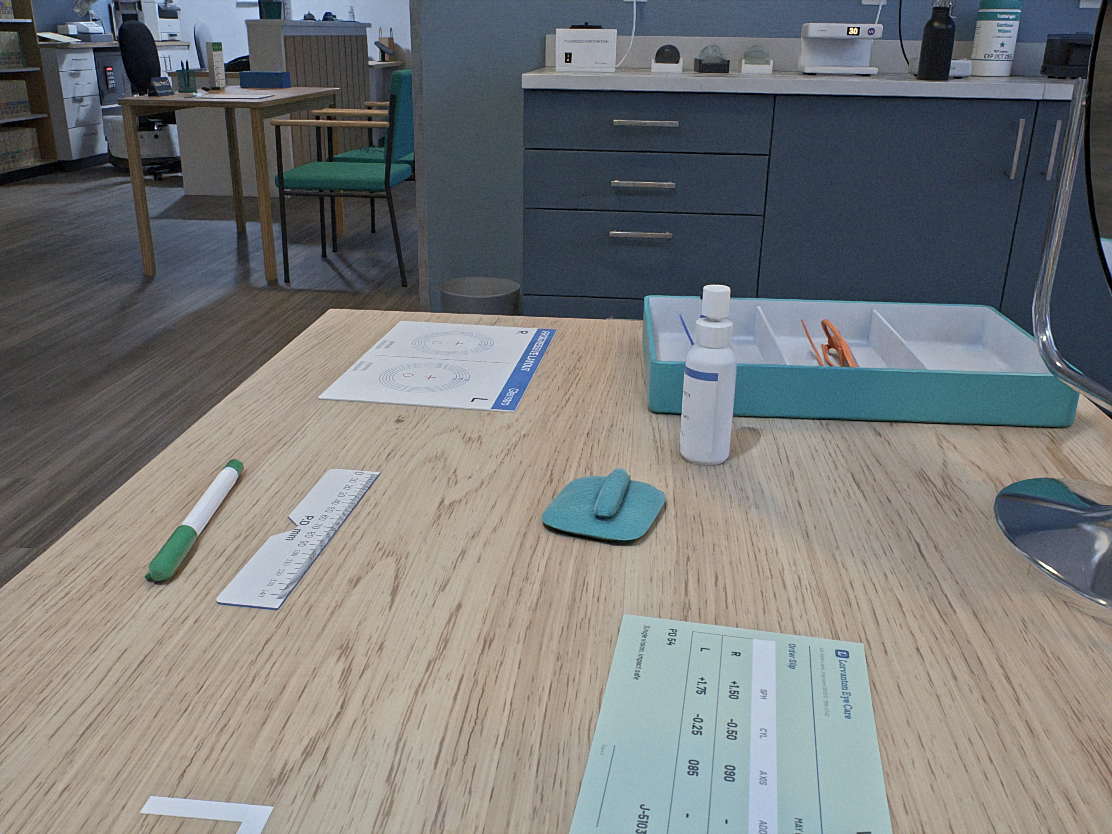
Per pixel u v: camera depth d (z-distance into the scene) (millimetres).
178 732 379
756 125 2415
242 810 341
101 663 419
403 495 575
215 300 3913
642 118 2435
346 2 8683
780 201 2475
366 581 485
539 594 476
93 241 4958
